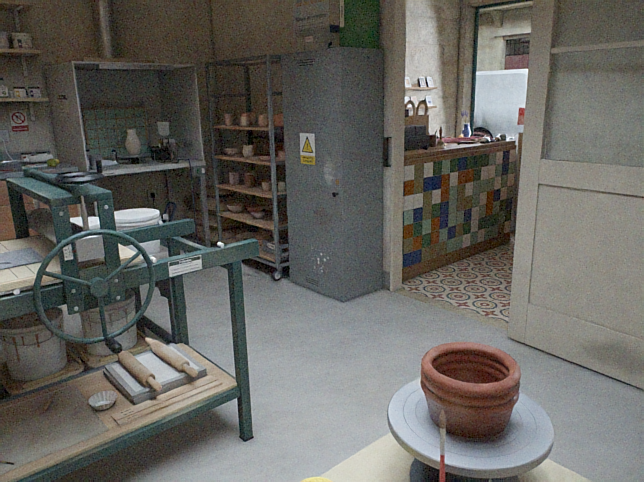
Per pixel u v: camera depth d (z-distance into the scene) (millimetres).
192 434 2137
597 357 2510
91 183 3620
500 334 2958
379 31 3288
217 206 4353
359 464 790
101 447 1700
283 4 3925
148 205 4631
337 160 3249
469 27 7035
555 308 2654
